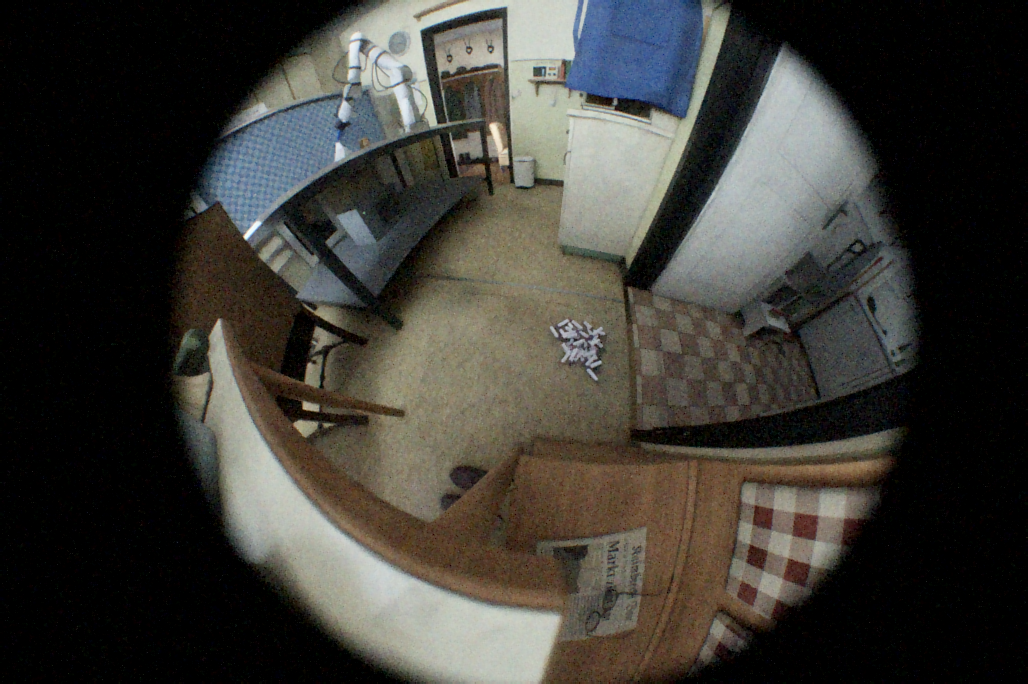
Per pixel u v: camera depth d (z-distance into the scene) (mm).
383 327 897
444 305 983
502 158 2016
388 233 1015
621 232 979
